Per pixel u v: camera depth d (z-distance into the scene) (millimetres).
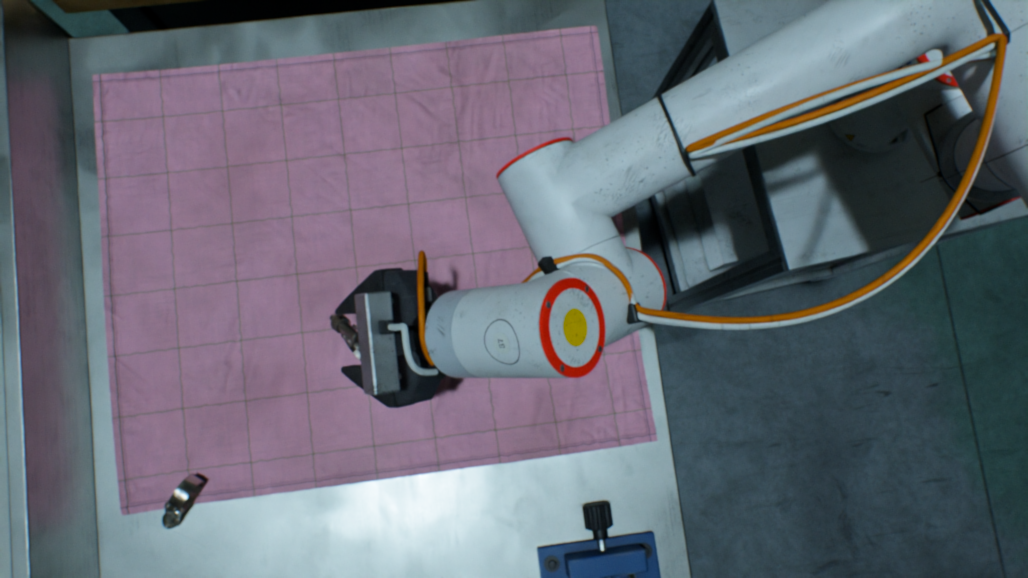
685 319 654
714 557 1771
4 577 815
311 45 1007
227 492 930
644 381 966
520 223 726
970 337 1860
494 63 1012
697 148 656
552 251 700
